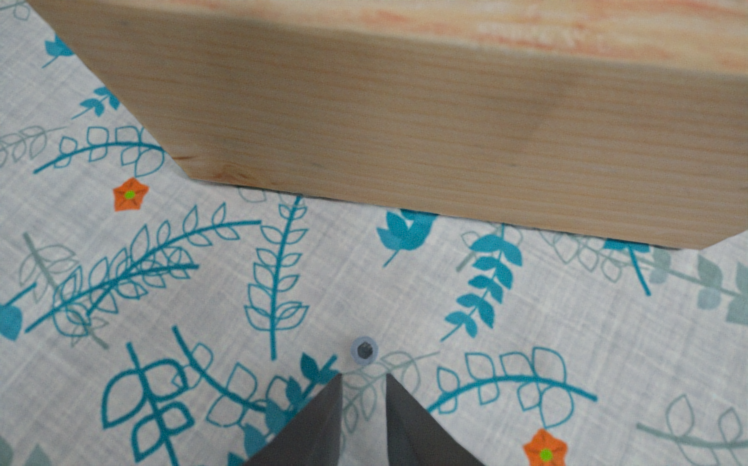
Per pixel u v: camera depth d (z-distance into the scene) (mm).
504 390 142
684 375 143
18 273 158
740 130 91
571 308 151
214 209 166
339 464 136
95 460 137
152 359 147
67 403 143
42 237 163
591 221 144
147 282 156
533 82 87
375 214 164
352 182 145
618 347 147
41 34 196
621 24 79
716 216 127
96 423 141
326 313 152
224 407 142
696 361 145
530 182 126
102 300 154
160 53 97
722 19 79
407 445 84
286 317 151
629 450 136
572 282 154
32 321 152
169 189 169
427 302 153
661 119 92
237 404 142
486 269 156
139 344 149
